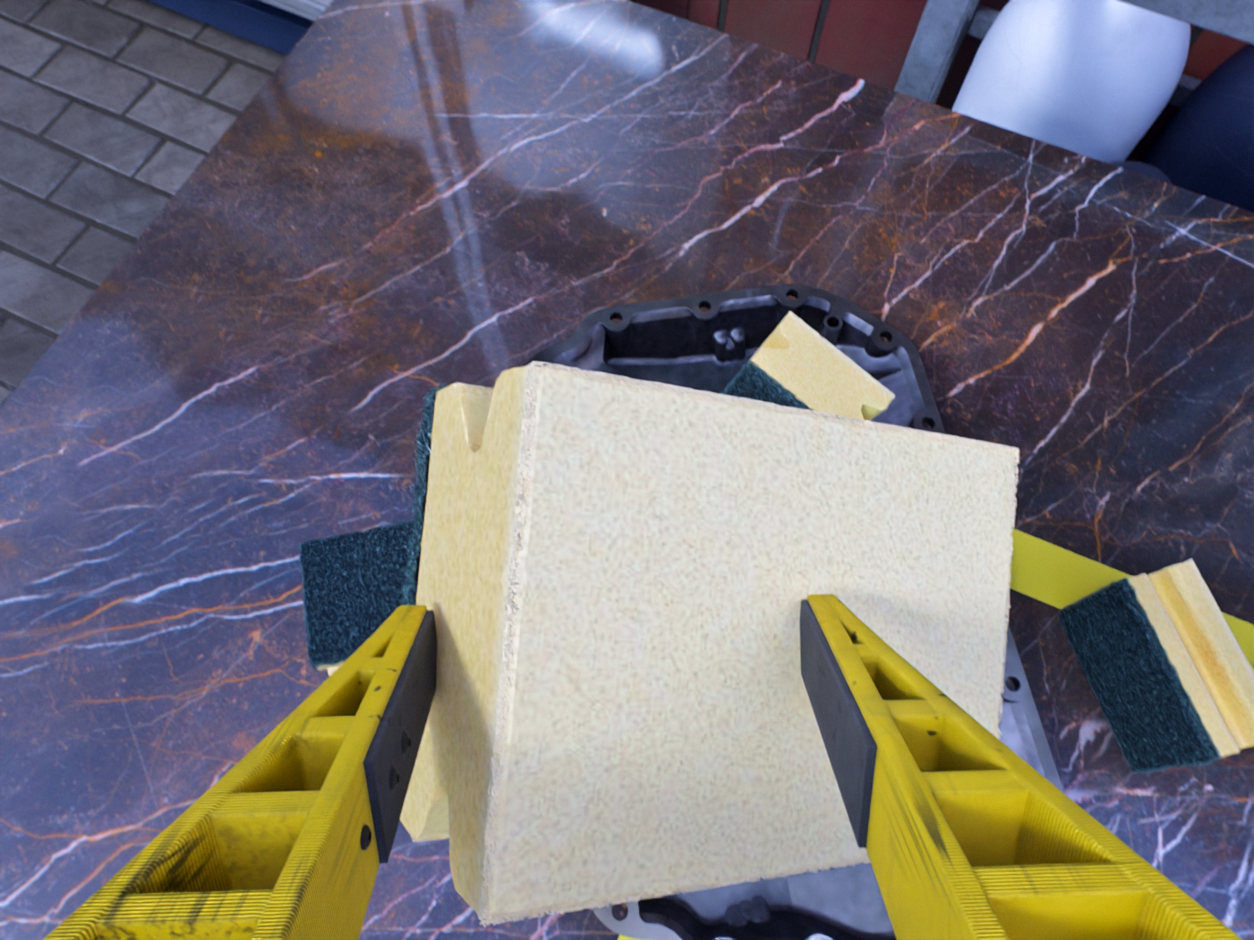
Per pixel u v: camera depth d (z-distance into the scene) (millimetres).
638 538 116
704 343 569
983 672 150
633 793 116
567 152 648
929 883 80
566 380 110
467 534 122
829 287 607
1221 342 596
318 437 558
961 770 98
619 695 115
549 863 110
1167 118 1182
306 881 77
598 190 635
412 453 555
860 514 136
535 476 108
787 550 129
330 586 476
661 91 672
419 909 458
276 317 591
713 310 547
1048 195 640
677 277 608
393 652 115
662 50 688
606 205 630
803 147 653
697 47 689
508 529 110
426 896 460
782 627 128
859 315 547
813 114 666
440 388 144
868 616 137
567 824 111
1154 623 450
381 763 98
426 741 130
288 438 557
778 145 654
